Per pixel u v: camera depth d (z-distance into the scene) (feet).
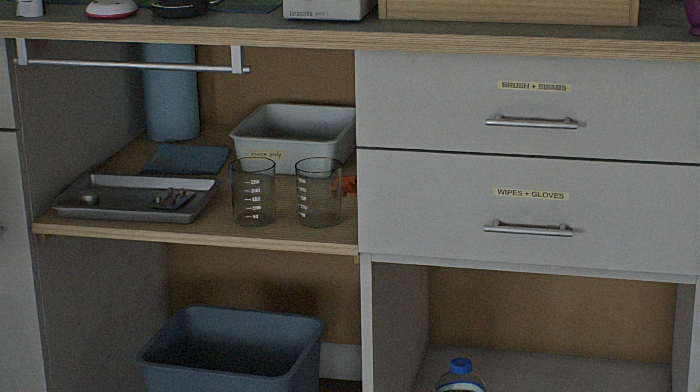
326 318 8.643
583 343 8.286
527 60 5.791
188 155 7.654
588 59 5.728
